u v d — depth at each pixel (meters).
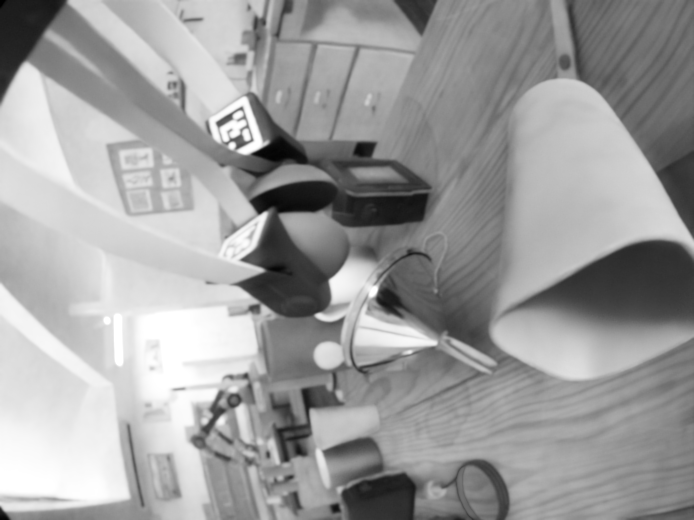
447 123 0.358
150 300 3.318
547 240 0.089
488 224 0.318
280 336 0.626
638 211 0.068
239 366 5.644
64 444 3.282
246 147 0.124
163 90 2.161
